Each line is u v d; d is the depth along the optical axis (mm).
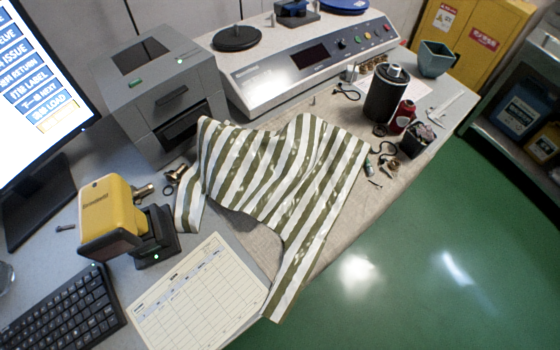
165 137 413
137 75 348
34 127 318
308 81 541
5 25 199
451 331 947
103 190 249
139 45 433
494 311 977
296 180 399
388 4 1053
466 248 1142
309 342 947
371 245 1157
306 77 533
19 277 337
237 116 528
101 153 481
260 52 504
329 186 431
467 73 1285
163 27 436
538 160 1205
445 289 1044
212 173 401
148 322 324
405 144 467
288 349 933
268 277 364
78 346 280
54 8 325
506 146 1276
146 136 380
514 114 1213
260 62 493
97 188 250
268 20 593
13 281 332
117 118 319
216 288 355
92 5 375
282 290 350
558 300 971
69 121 367
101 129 518
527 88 1081
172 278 359
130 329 317
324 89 577
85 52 433
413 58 682
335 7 616
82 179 447
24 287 329
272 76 503
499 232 1184
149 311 332
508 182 1356
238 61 486
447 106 564
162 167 456
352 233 398
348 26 591
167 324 325
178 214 386
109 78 349
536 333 901
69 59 416
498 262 1099
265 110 516
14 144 302
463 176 1366
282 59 513
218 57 496
